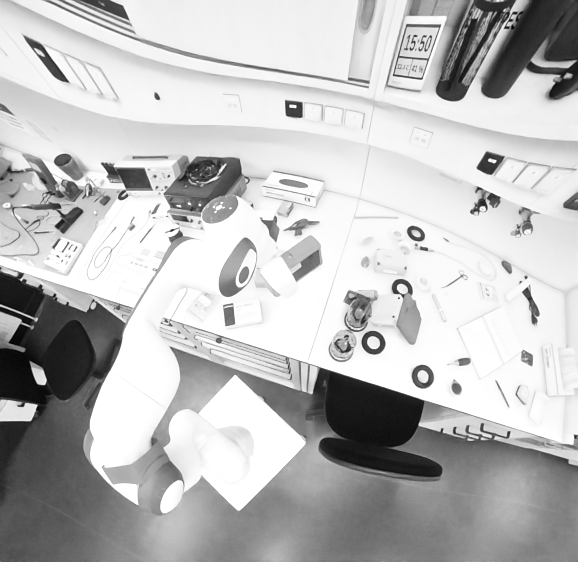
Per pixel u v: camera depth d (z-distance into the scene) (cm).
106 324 199.3
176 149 105.9
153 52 56.3
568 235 80.8
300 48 47.7
